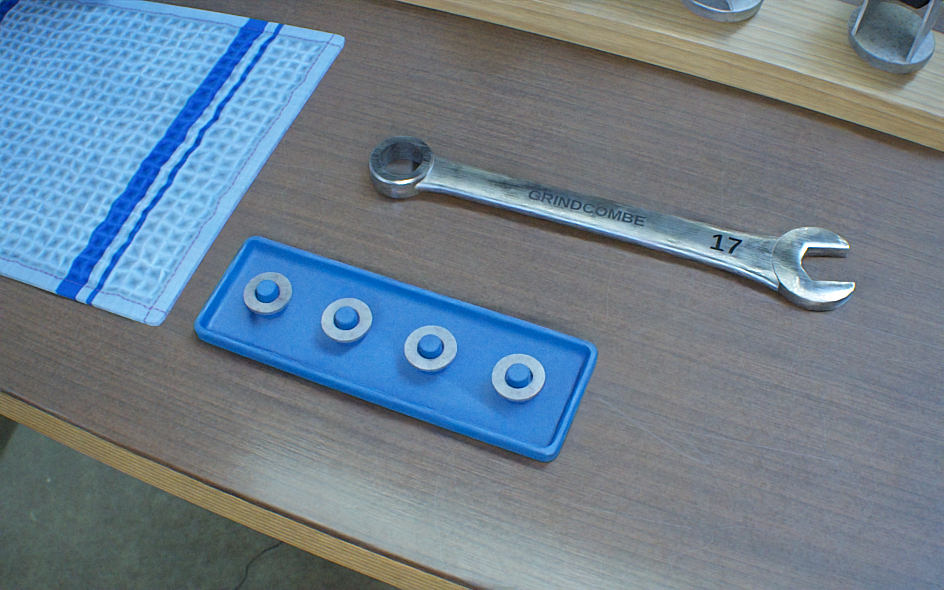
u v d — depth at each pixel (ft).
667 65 1.786
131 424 1.463
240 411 1.469
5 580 4.286
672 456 1.408
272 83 1.795
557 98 1.760
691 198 1.638
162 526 4.423
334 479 1.410
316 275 1.575
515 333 1.506
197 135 1.739
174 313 1.561
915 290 1.532
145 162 1.713
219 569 4.313
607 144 1.703
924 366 1.462
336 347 1.508
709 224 1.585
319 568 4.307
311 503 1.392
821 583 1.299
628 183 1.658
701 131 1.712
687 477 1.391
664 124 1.722
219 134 1.737
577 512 1.372
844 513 1.349
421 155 1.668
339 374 1.484
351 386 1.452
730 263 1.545
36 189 1.695
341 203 1.659
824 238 1.560
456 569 1.336
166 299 1.564
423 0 1.883
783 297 1.535
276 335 1.522
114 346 1.534
